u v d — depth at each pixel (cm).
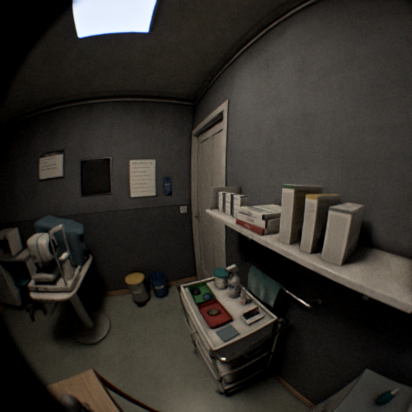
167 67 100.5
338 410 14.5
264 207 64.6
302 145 58.5
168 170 176.6
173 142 172.8
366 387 19.0
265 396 61.5
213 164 150.7
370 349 32.3
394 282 21.2
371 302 37.1
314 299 58.0
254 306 78.0
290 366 68.3
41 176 77.4
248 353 67.9
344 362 40.0
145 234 172.1
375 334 32.7
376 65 25.4
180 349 102.0
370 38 21.3
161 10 33.8
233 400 58.0
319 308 55.5
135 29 40.8
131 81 105.7
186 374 76.9
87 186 121.3
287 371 70.3
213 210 89.1
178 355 94.8
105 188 135.4
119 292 154.9
